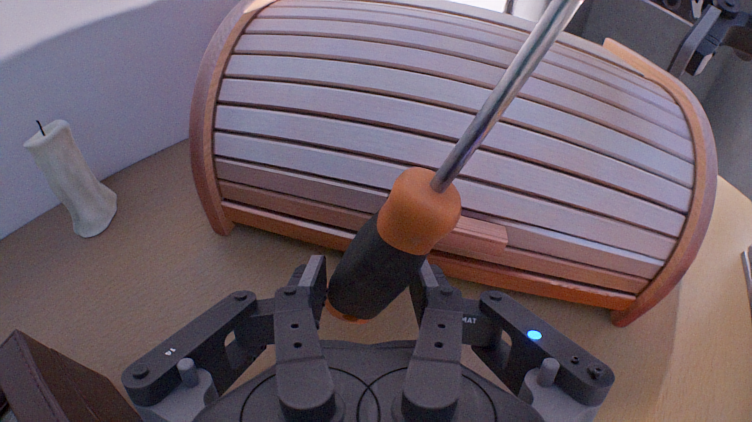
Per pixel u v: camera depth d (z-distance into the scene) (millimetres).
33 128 196
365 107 178
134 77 259
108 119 261
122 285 203
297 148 191
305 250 249
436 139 176
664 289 163
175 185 292
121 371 156
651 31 1605
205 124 187
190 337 78
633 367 181
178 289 210
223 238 250
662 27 1520
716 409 141
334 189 199
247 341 103
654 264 169
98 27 199
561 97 164
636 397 163
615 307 201
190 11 261
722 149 1020
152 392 57
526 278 202
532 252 193
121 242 233
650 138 154
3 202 197
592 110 160
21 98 173
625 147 156
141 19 228
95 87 231
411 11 202
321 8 200
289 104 184
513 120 166
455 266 211
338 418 56
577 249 180
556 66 171
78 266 207
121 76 247
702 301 225
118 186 285
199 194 214
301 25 190
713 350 182
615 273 184
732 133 953
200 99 179
